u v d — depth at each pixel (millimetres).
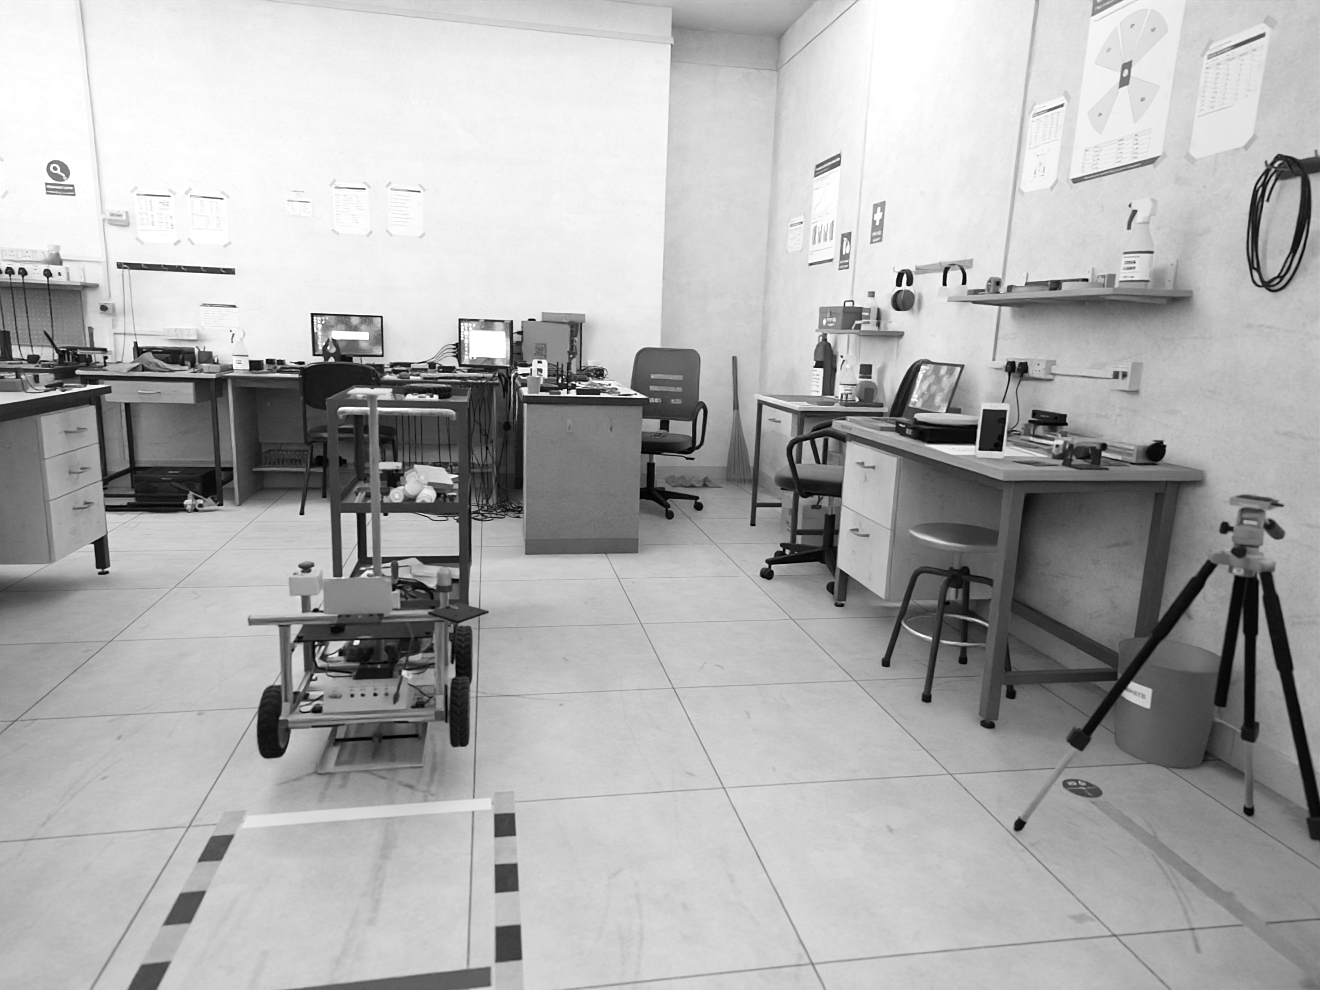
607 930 1633
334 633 2074
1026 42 3258
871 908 1724
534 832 1933
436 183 5463
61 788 2061
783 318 5918
